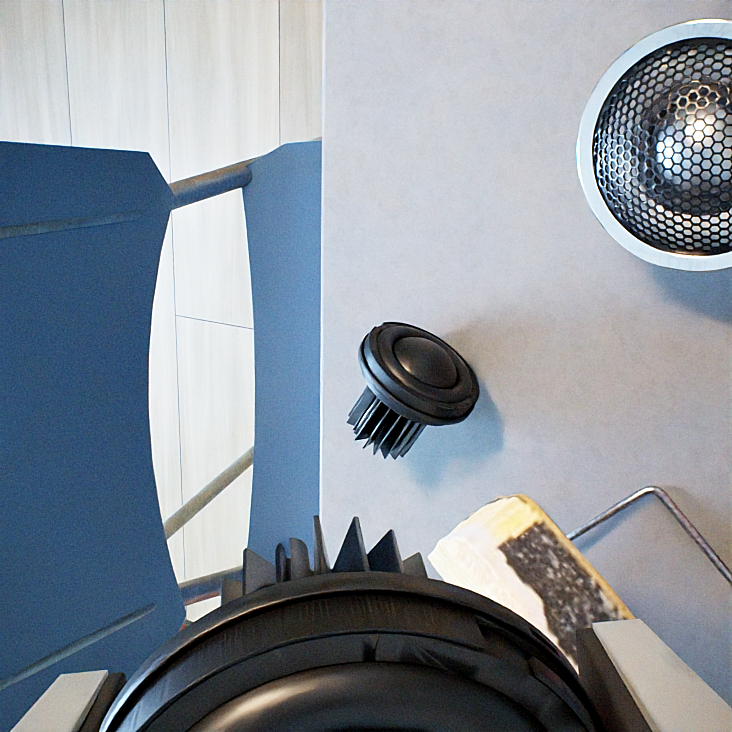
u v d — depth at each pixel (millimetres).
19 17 1475
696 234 316
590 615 259
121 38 1392
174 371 1495
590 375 389
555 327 391
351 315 436
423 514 443
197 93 1352
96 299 693
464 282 405
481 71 380
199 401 1485
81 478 722
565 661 94
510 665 87
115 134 1440
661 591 396
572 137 370
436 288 412
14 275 634
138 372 743
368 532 460
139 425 756
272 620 87
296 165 755
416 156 402
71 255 662
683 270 326
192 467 1524
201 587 818
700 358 366
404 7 389
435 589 90
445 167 397
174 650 89
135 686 90
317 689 84
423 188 404
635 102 324
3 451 667
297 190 764
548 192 379
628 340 378
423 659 86
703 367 366
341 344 442
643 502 391
